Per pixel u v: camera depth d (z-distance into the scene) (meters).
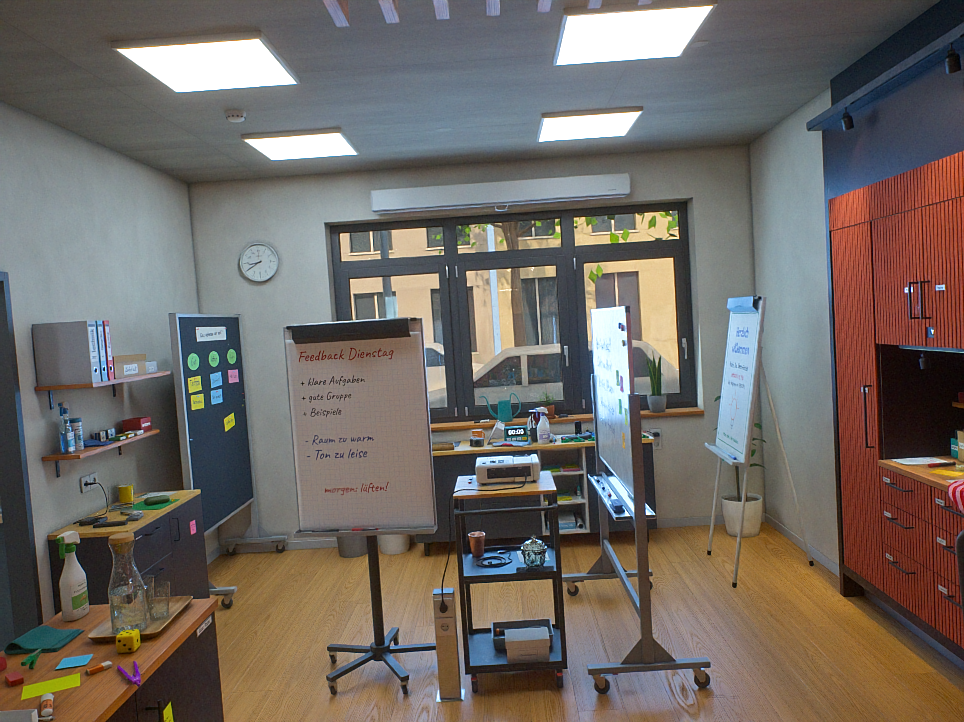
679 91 4.383
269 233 6.048
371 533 3.702
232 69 3.459
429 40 3.342
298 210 6.033
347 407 3.748
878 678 3.497
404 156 5.598
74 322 3.876
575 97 4.366
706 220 5.985
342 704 3.583
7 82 3.519
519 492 3.526
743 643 3.948
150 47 3.138
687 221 6.196
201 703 2.352
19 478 3.732
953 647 3.374
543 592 4.866
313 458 3.786
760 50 3.762
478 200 5.852
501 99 4.309
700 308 6.025
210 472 5.270
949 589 3.375
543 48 3.534
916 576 3.645
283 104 4.135
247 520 6.183
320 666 4.004
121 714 1.880
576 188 5.835
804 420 5.194
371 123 4.636
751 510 5.680
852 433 4.224
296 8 2.922
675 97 4.502
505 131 5.050
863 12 3.347
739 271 6.004
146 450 5.051
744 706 3.330
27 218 3.919
